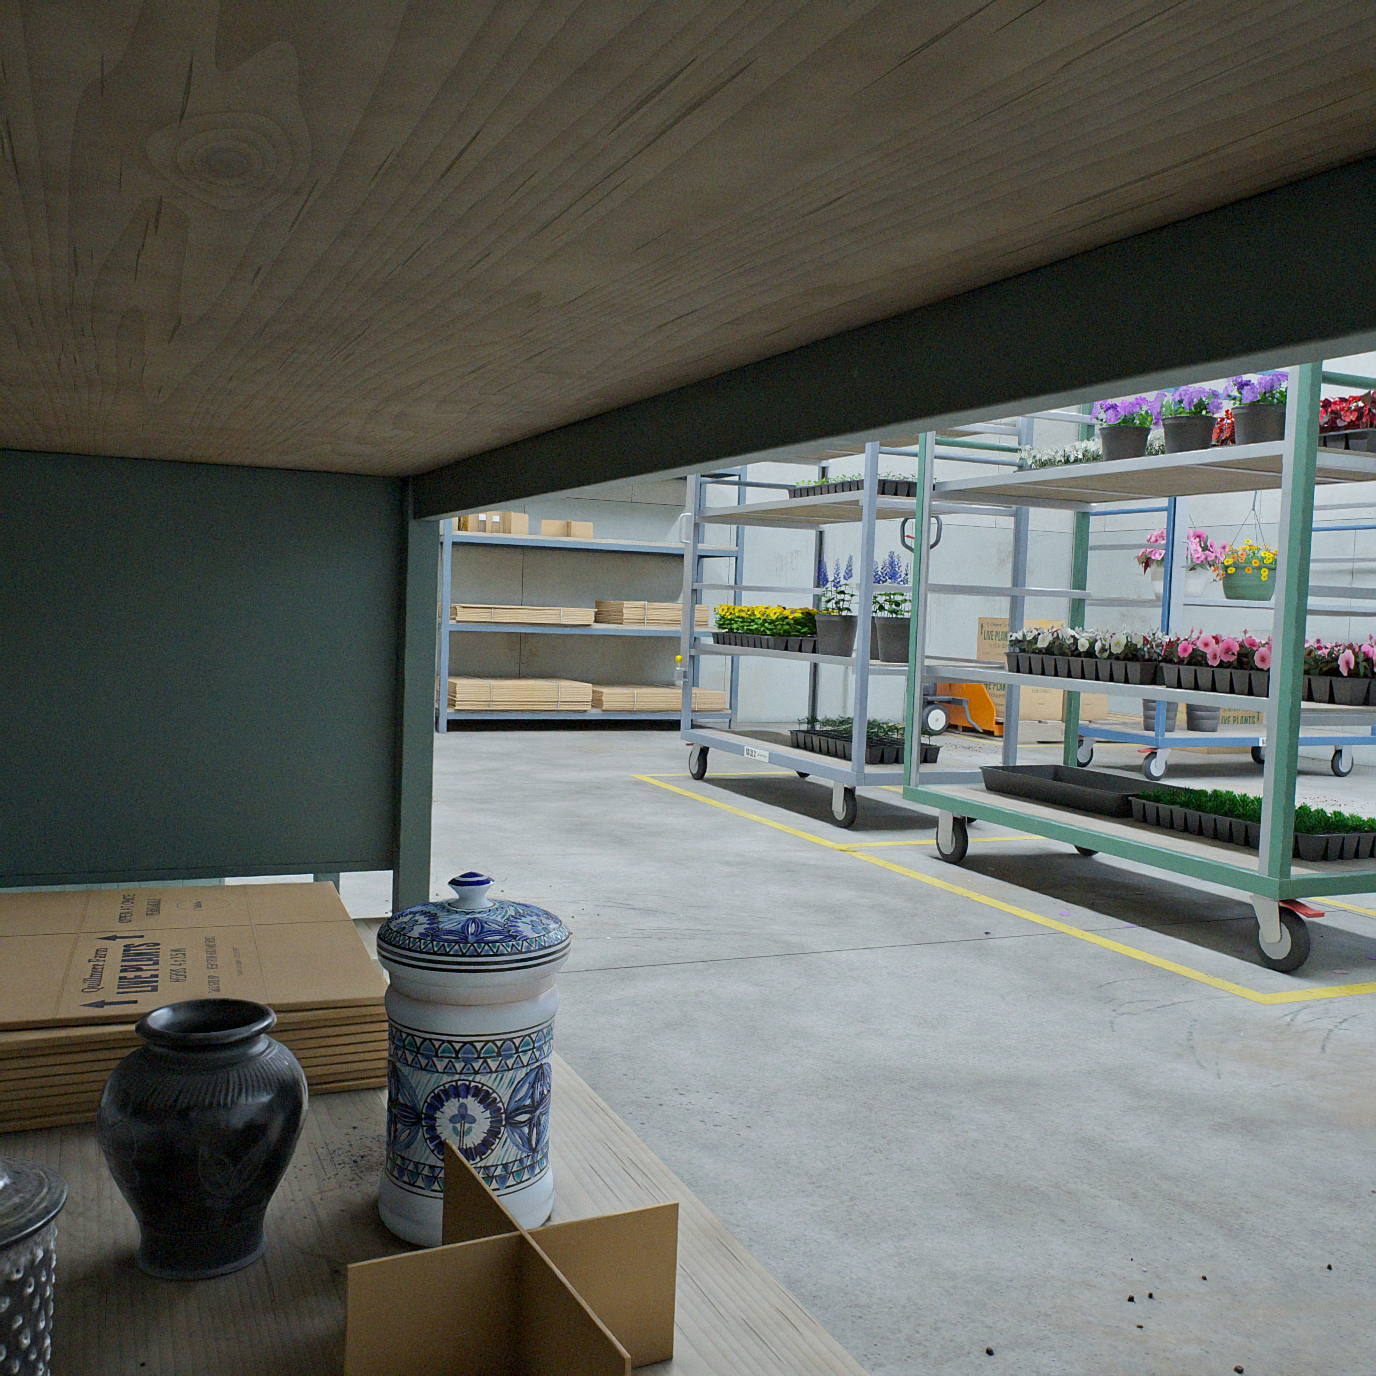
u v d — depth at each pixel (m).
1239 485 3.237
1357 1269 1.402
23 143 0.487
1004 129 0.436
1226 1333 1.265
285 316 0.777
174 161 0.501
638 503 7.419
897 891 3.215
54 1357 0.769
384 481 1.811
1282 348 0.479
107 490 1.675
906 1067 1.972
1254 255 0.490
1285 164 0.458
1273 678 2.564
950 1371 1.184
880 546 8.060
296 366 0.950
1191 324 0.518
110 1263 0.878
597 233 0.577
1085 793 3.333
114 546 1.682
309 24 0.375
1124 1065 2.018
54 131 0.472
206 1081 0.844
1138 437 3.070
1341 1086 1.961
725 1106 1.791
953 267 0.611
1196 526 7.666
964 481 3.537
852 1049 2.044
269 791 1.777
